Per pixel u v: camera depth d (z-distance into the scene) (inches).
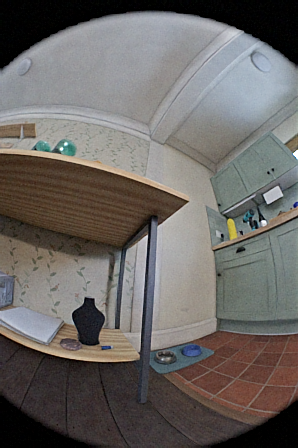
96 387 8.23
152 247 16.14
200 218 53.33
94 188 13.17
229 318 33.57
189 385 10.16
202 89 29.72
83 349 11.14
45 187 12.26
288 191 34.75
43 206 16.25
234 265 39.52
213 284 43.98
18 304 15.71
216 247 47.89
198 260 44.41
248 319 27.04
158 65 23.47
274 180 34.77
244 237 36.87
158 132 56.47
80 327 13.98
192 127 57.66
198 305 37.75
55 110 37.83
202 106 43.47
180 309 34.50
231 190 57.82
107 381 10.56
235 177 55.74
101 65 20.28
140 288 31.71
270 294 23.81
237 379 8.04
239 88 25.07
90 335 13.97
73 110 42.63
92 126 46.00
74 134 39.47
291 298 17.08
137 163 48.28
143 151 53.46
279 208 39.81
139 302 30.17
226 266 42.68
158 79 31.68
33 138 29.18
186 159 69.73
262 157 39.05
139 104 46.47
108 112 49.60
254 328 24.91
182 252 42.30
